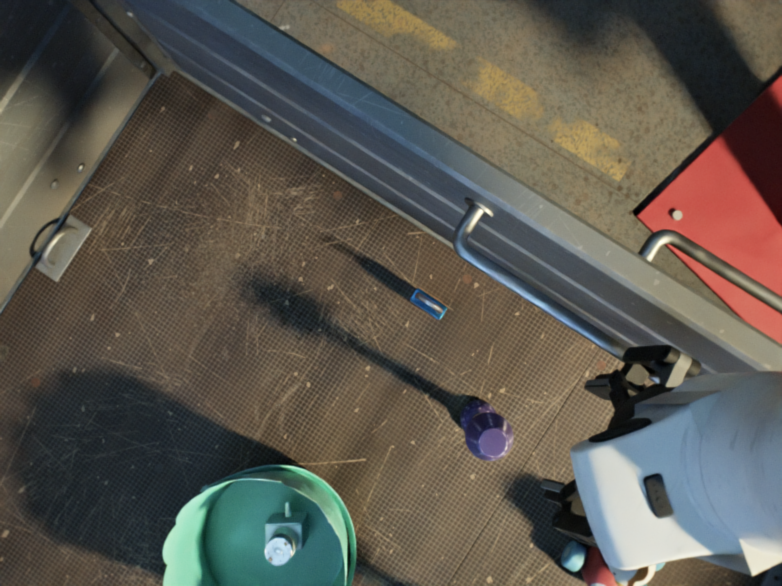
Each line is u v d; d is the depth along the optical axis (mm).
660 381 489
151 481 853
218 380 856
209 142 872
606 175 1393
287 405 850
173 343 861
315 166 864
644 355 511
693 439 358
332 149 746
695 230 1366
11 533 858
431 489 836
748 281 566
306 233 860
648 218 1372
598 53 1407
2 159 713
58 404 864
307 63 542
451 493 835
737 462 331
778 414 311
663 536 362
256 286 859
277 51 544
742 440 331
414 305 849
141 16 703
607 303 632
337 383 848
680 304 519
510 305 843
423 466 838
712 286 1359
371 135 572
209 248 865
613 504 365
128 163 875
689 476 359
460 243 568
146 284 866
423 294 807
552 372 837
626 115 1398
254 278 860
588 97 1403
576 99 1404
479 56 1418
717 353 546
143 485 853
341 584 779
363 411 845
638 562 363
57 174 816
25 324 871
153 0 599
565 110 1404
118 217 872
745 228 1362
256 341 856
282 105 687
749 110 1374
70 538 854
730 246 1361
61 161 808
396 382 845
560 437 832
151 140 876
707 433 350
